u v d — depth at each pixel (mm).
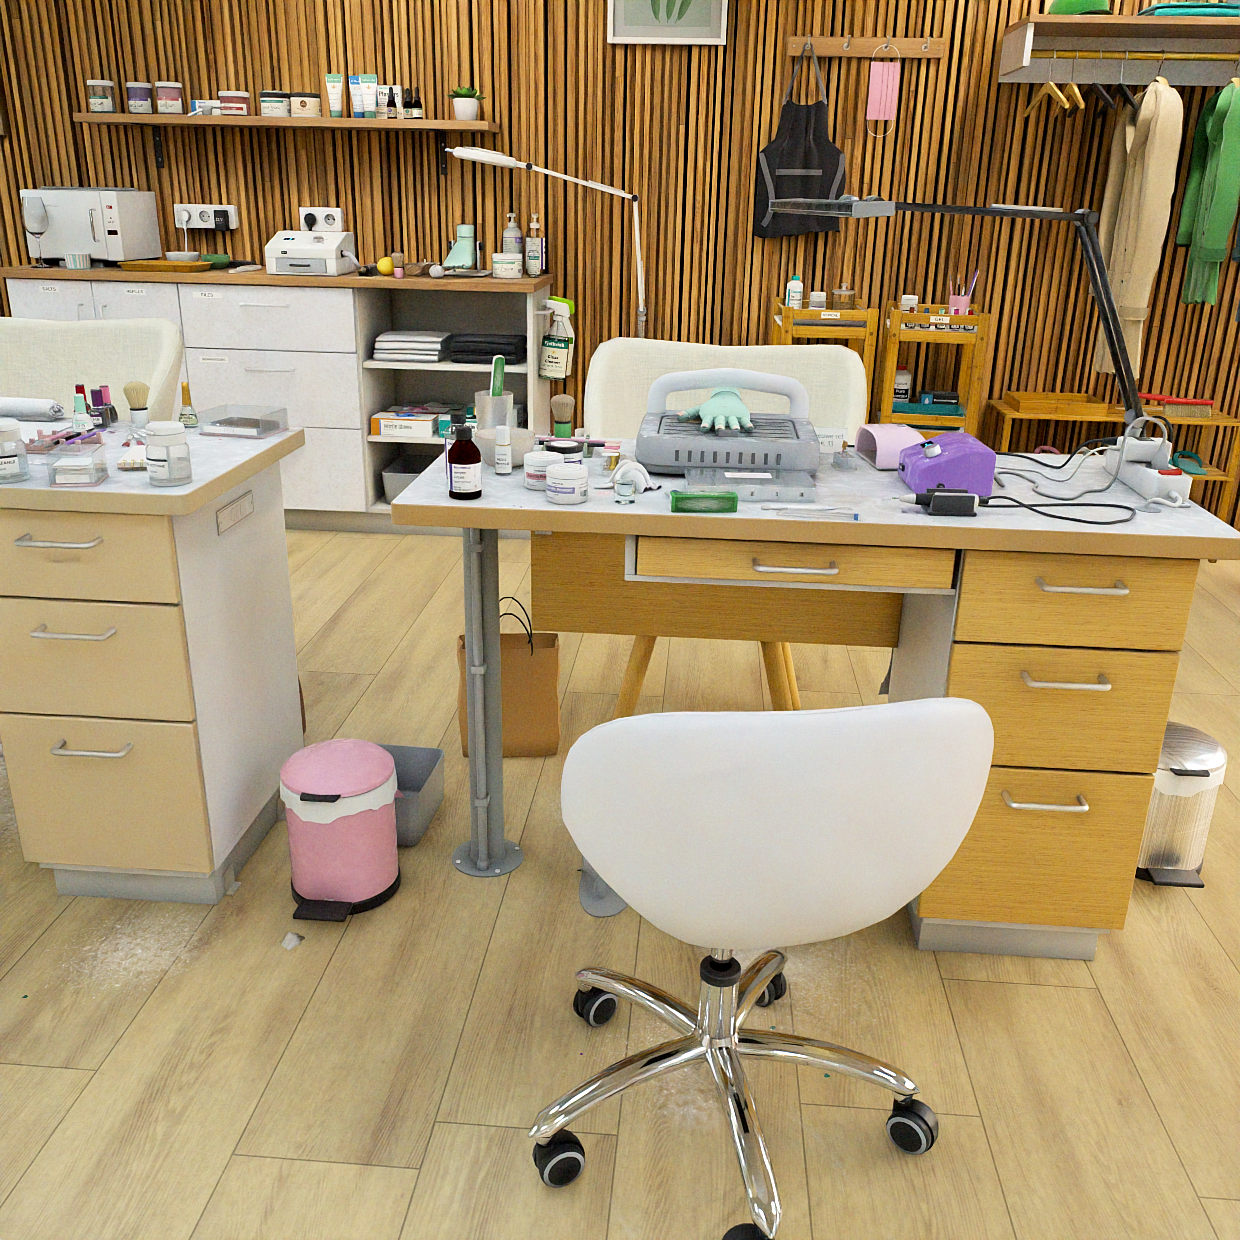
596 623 2143
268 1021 1713
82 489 1661
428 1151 1489
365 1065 1632
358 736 2607
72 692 1805
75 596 1746
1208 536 1559
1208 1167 1493
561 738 2621
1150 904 2051
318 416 3934
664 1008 1555
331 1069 1623
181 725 1812
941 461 1708
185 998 1758
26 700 1817
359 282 3752
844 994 1801
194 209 4119
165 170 4126
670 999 1566
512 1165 1471
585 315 4222
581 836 1137
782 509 1640
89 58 4021
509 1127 1530
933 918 1853
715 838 1084
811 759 1052
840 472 1872
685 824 1083
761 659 3094
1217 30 3541
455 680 2916
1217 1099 1607
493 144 4028
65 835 1901
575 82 3932
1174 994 1819
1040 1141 1528
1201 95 3822
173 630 1754
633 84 3928
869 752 1064
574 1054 1662
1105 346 3922
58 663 1789
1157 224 3513
